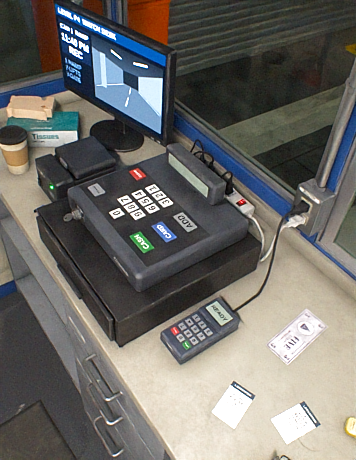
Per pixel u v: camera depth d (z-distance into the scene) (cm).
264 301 115.2
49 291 163.0
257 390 98.4
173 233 106.5
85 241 111.5
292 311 113.5
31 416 178.7
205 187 109.1
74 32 144.9
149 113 139.6
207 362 102.3
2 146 135.9
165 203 113.3
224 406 95.4
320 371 102.5
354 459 89.6
